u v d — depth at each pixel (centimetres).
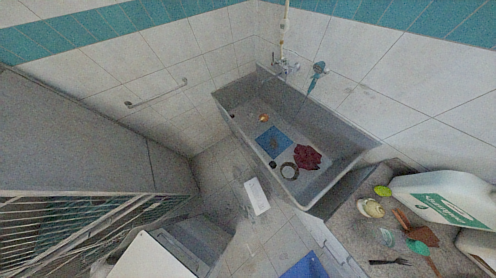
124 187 60.4
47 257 59.9
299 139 112.0
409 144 51.8
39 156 40.4
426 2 32.4
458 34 31.2
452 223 42.0
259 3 76.4
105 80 66.2
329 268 103.7
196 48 80.1
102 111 75.2
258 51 103.3
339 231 50.1
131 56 65.4
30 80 50.8
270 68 102.2
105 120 74.3
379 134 59.5
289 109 109.0
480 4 27.4
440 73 36.4
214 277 83.1
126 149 75.8
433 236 44.5
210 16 72.5
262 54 101.0
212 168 160.6
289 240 115.5
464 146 40.0
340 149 84.0
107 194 53.0
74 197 73.0
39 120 45.9
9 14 41.4
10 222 59.0
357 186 59.8
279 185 65.7
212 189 146.2
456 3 29.4
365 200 51.0
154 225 74.5
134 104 82.6
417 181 47.0
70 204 70.2
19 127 40.1
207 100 115.9
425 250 30.4
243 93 131.6
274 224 123.1
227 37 86.2
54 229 64.1
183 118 114.7
